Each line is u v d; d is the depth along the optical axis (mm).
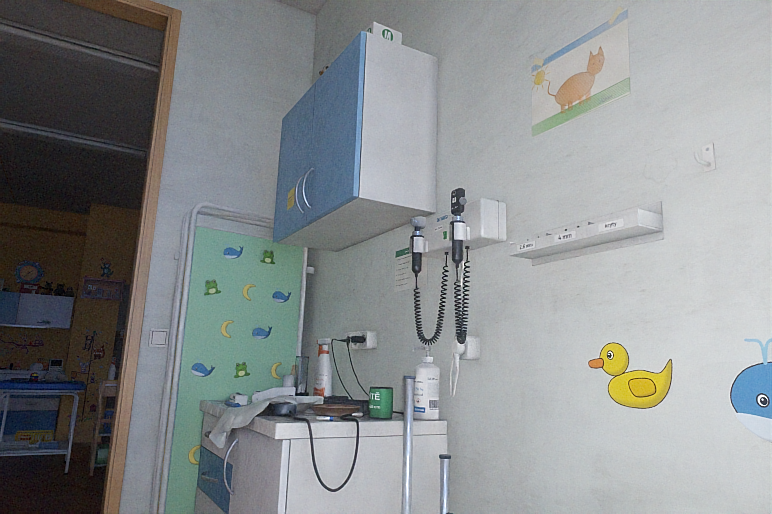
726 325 957
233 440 1683
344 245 2328
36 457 5783
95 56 3556
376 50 1796
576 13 1371
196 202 2669
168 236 2579
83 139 4985
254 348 2399
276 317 2484
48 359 7422
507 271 1467
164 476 2098
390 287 2005
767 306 904
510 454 1368
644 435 1063
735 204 971
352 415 1506
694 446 977
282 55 3032
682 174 1066
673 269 1057
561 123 1364
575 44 1359
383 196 1715
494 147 1585
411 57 1863
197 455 2189
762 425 887
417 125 1828
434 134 1857
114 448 2319
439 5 1967
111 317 7012
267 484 1370
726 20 1030
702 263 1009
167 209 2597
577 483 1183
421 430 1507
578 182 1293
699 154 1042
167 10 2744
